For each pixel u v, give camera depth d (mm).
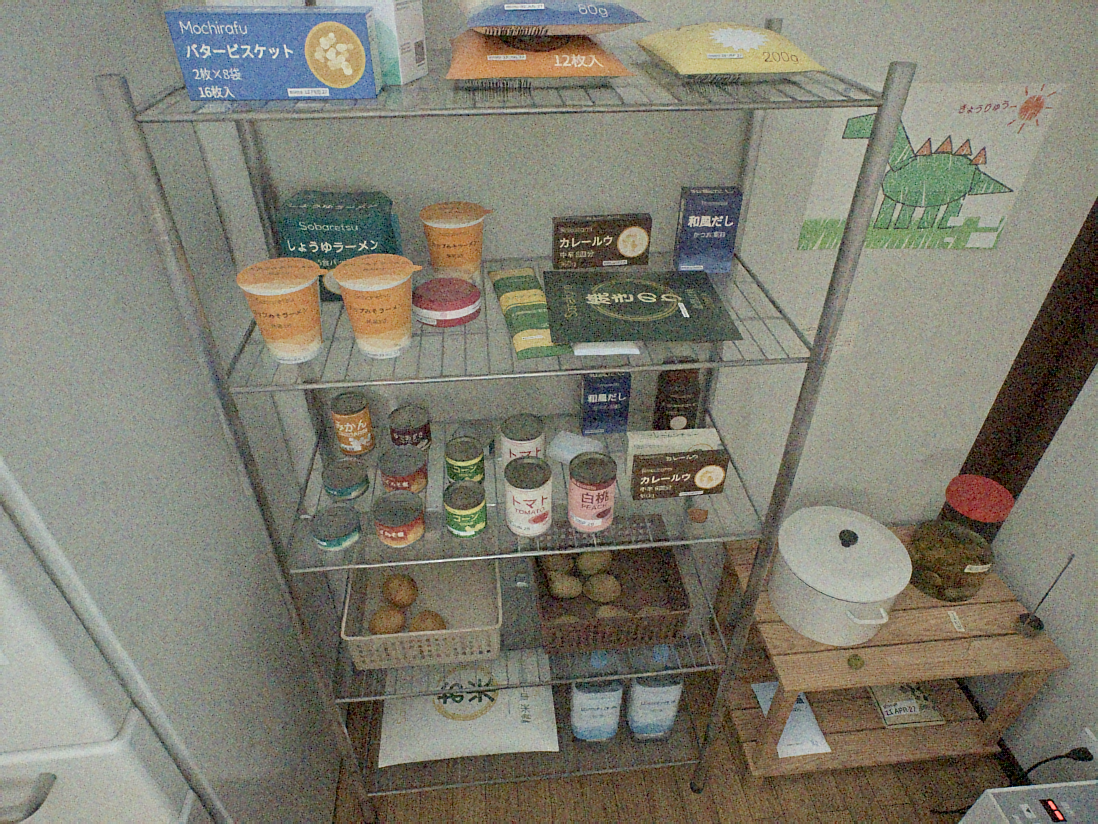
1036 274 1301
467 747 1505
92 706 667
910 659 1354
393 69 730
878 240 1222
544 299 970
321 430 1298
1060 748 1480
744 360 882
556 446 1218
